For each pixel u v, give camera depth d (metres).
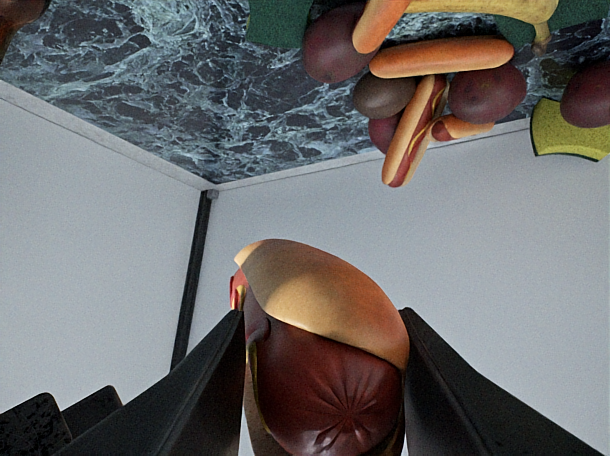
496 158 0.685
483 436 0.056
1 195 0.725
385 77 0.518
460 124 0.539
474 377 0.069
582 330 0.560
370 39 0.412
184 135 0.795
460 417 0.061
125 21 0.535
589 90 0.496
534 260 0.614
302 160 0.843
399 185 0.612
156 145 0.843
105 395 0.159
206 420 0.070
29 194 0.758
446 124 0.534
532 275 0.610
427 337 0.083
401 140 0.582
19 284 0.734
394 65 0.502
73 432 0.154
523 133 0.672
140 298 0.902
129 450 0.055
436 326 0.666
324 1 0.477
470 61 0.480
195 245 1.004
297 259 0.101
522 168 0.658
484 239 0.661
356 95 0.554
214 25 0.527
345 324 0.073
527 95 0.593
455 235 0.688
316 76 0.480
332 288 0.079
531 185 0.644
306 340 0.076
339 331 0.073
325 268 0.088
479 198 0.682
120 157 0.896
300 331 0.079
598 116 0.499
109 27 0.548
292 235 0.876
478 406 0.062
